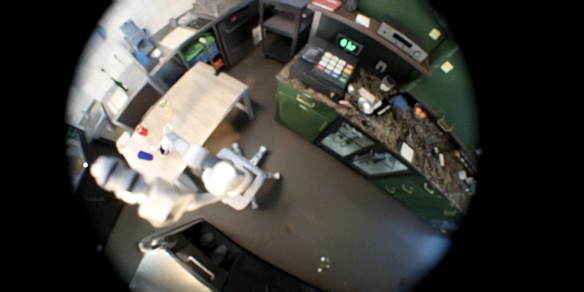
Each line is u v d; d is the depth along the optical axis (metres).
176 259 0.594
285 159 1.718
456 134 0.653
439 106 0.655
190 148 0.540
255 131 1.826
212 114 1.121
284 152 1.746
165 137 0.675
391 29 0.511
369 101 0.894
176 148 0.567
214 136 1.793
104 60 0.850
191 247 0.813
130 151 0.992
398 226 1.411
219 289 0.590
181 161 0.988
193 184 1.584
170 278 0.527
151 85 1.153
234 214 1.493
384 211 1.495
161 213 0.301
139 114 1.181
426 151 0.826
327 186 1.617
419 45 0.483
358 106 0.885
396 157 0.897
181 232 0.918
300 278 1.241
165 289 0.491
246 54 2.296
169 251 0.613
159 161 0.979
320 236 1.421
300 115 1.322
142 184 0.277
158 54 1.061
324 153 1.751
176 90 1.204
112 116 0.926
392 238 1.360
